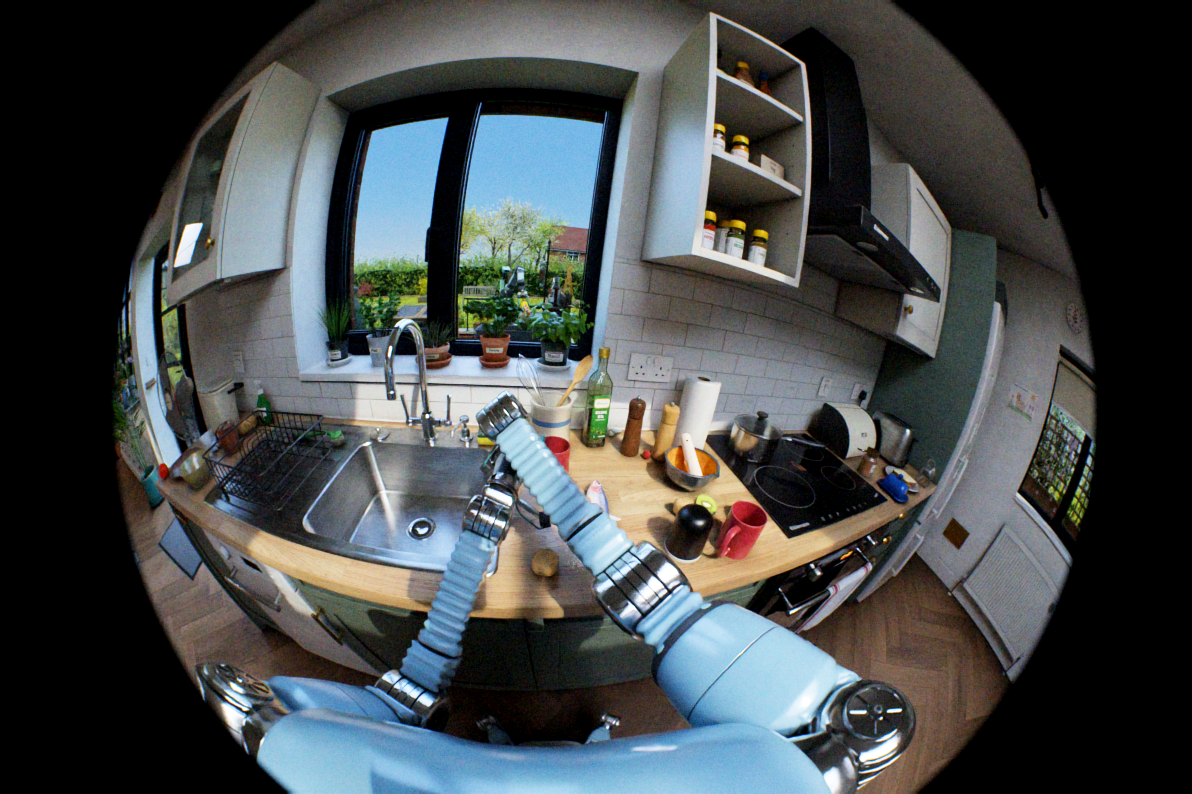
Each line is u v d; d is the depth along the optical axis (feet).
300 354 2.228
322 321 2.366
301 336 2.205
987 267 1.364
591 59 1.611
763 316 3.076
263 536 0.999
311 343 2.417
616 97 2.280
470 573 1.161
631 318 2.831
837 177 1.753
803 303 3.086
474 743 0.261
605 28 1.396
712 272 2.498
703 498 2.127
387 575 1.239
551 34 1.372
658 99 1.917
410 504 2.452
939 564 3.695
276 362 2.094
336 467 1.880
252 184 0.774
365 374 2.455
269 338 1.957
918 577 3.846
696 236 1.615
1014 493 1.799
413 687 0.708
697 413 2.816
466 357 3.241
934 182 2.129
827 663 0.405
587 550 1.065
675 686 0.562
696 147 1.450
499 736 1.603
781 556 1.748
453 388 2.766
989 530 2.370
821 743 0.201
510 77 1.822
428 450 2.478
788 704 0.347
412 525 2.230
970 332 1.975
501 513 1.372
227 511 0.913
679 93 1.535
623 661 2.277
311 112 0.967
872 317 2.626
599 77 1.893
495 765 0.193
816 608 2.260
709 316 2.964
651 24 1.388
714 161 1.519
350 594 1.103
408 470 2.500
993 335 1.569
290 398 2.311
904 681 1.738
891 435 3.146
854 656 2.721
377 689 0.581
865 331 3.494
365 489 2.251
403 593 1.178
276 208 1.272
